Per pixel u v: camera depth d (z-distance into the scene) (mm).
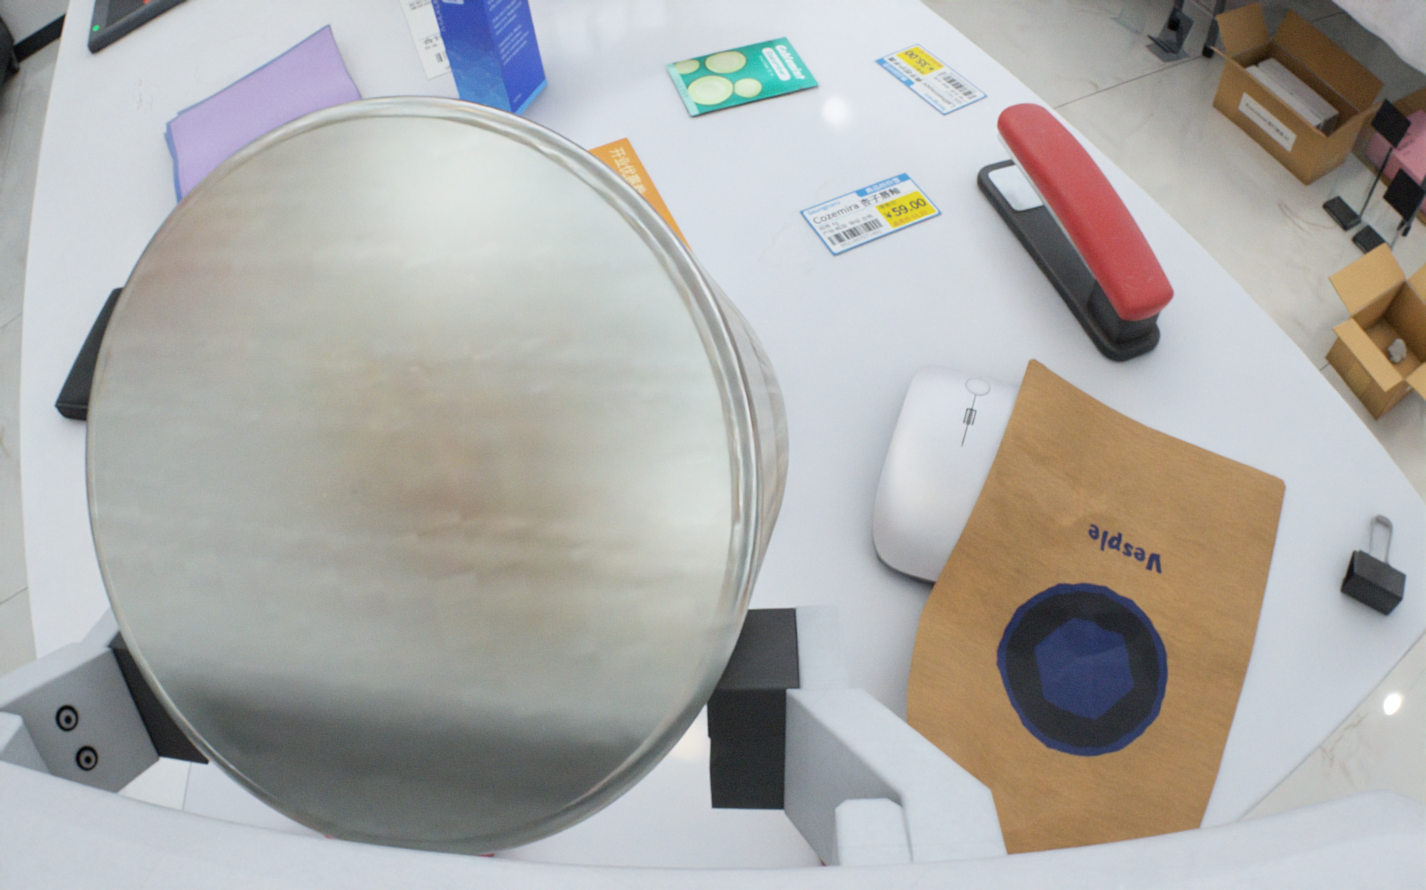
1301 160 1773
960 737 344
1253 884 56
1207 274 498
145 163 620
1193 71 2018
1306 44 1801
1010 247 514
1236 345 470
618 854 353
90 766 92
